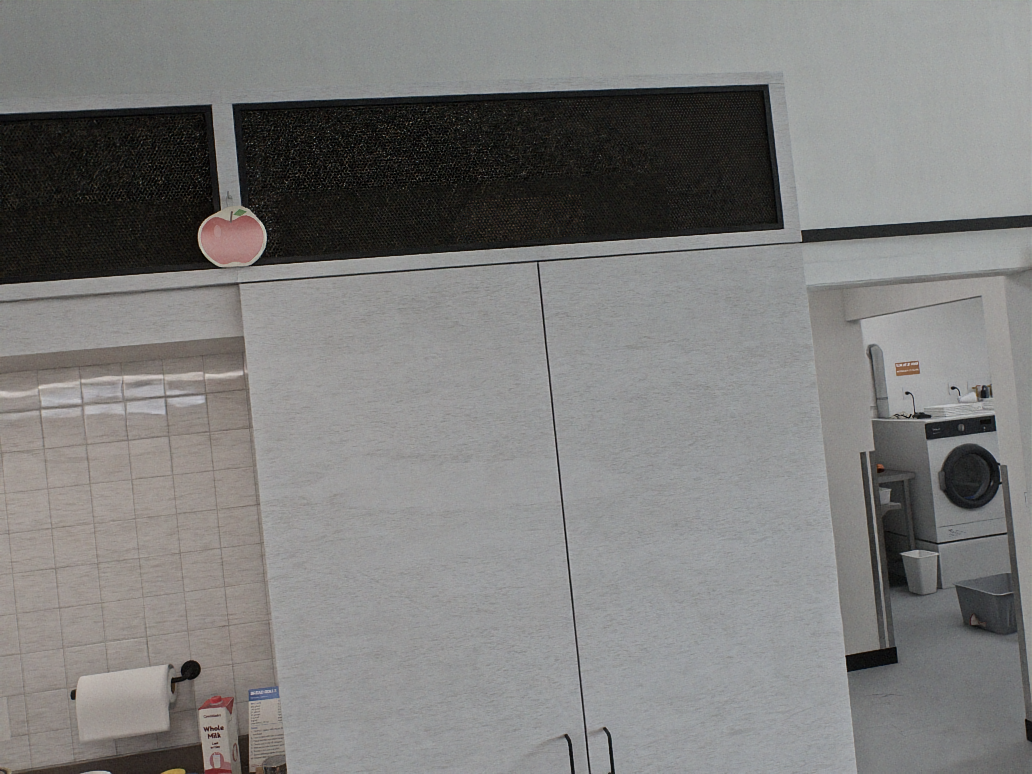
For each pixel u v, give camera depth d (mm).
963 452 6101
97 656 2102
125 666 2113
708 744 1675
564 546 1638
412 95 1618
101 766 2076
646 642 1660
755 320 1725
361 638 1565
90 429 2119
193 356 2169
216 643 2153
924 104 2567
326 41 2256
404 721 1573
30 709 2070
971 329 7130
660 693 1662
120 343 1530
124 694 1991
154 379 2150
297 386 1561
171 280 1529
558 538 1637
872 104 2535
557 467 1642
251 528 2178
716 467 1699
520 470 1629
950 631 5150
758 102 1800
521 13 2354
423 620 1586
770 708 1701
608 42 2395
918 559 5981
